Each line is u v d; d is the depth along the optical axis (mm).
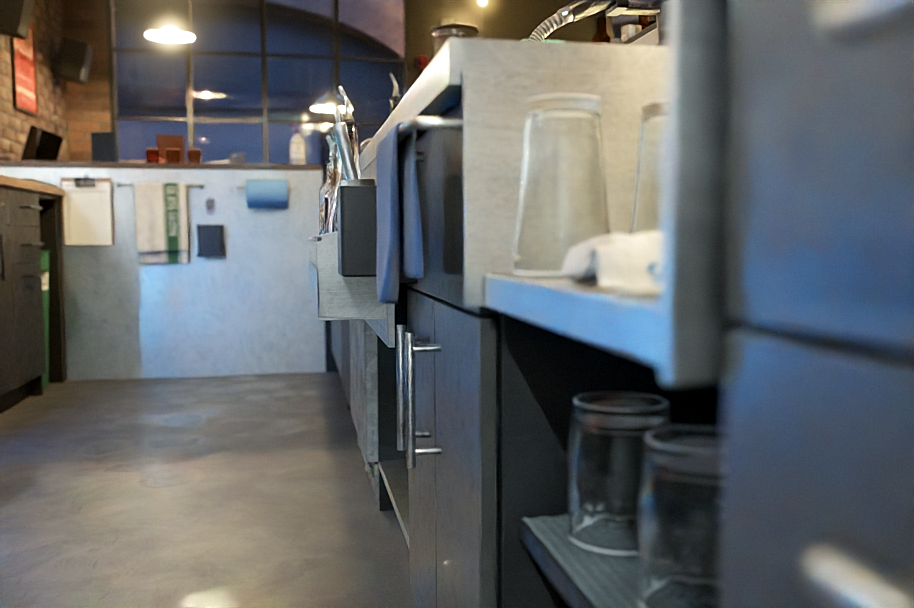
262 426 3090
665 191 363
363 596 1612
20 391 3586
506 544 833
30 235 3536
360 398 2277
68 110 6398
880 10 192
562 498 841
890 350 362
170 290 4177
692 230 360
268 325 4281
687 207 359
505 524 831
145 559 1804
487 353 826
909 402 246
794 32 299
